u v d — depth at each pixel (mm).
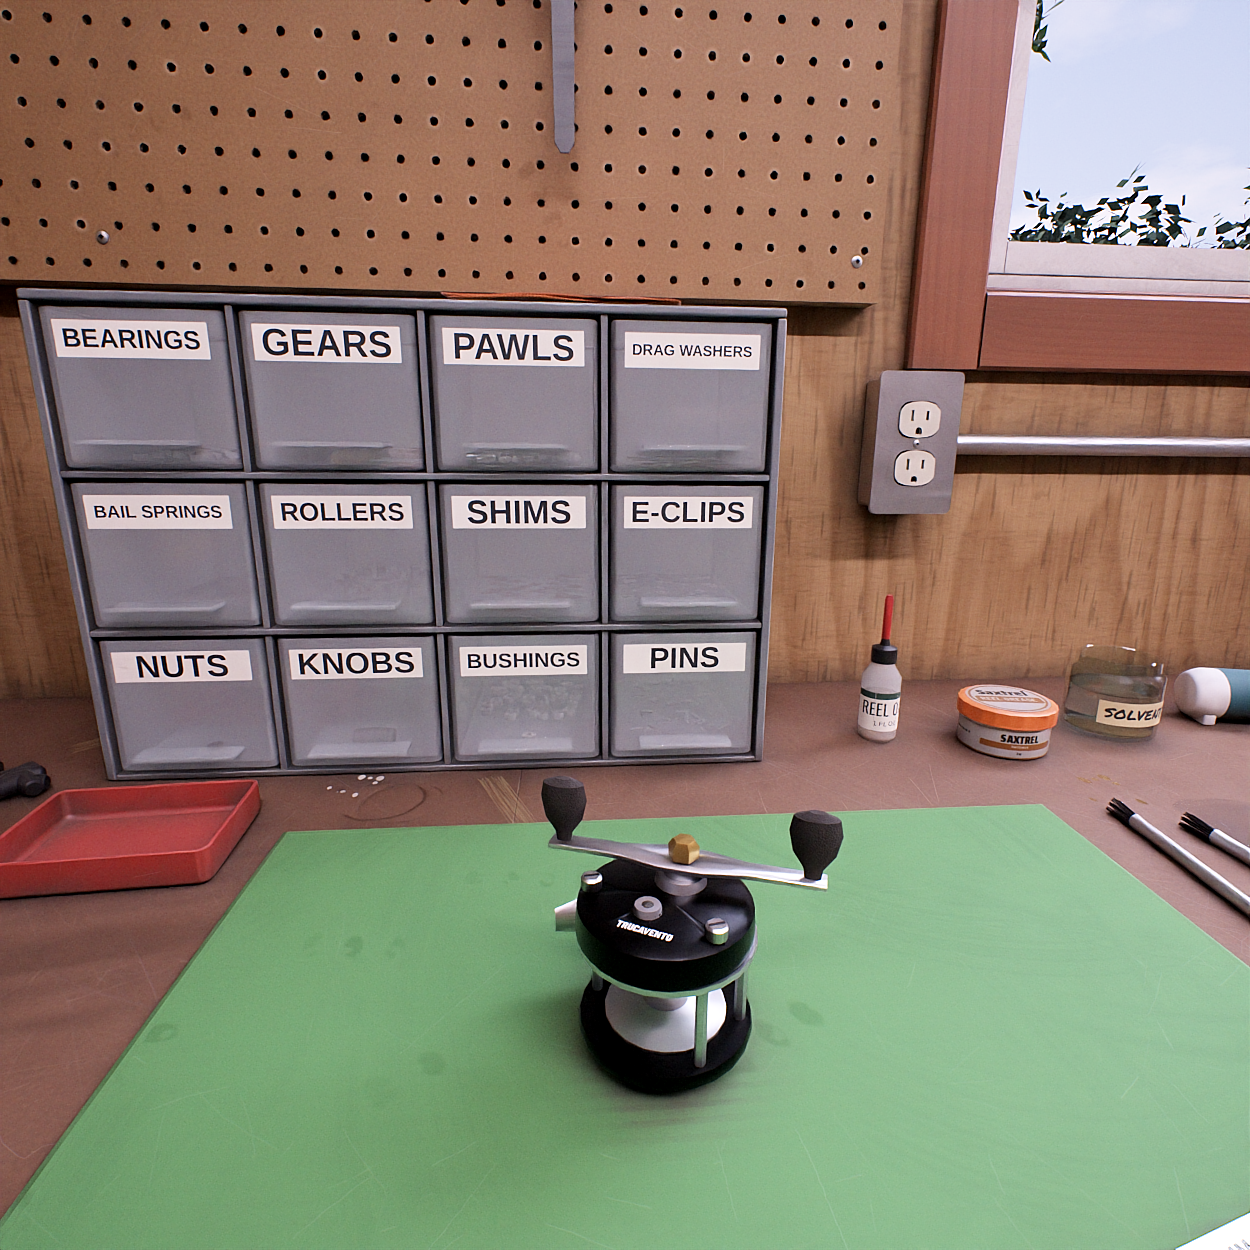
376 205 537
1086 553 684
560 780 270
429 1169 224
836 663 689
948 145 573
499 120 531
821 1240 205
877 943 327
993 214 589
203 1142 232
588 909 250
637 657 489
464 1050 267
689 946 233
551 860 388
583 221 552
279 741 483
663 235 560
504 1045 270
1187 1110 246
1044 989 300
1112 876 378
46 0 490
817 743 549
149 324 413
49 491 590
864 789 477
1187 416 660
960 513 663
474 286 557
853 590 672
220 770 485
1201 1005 292
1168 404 655
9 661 620
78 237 525
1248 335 632
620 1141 234
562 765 503
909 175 589
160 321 413
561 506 459
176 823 421
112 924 339
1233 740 562
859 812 442
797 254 572
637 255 561
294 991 295
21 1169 226
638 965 231
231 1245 202
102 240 526
